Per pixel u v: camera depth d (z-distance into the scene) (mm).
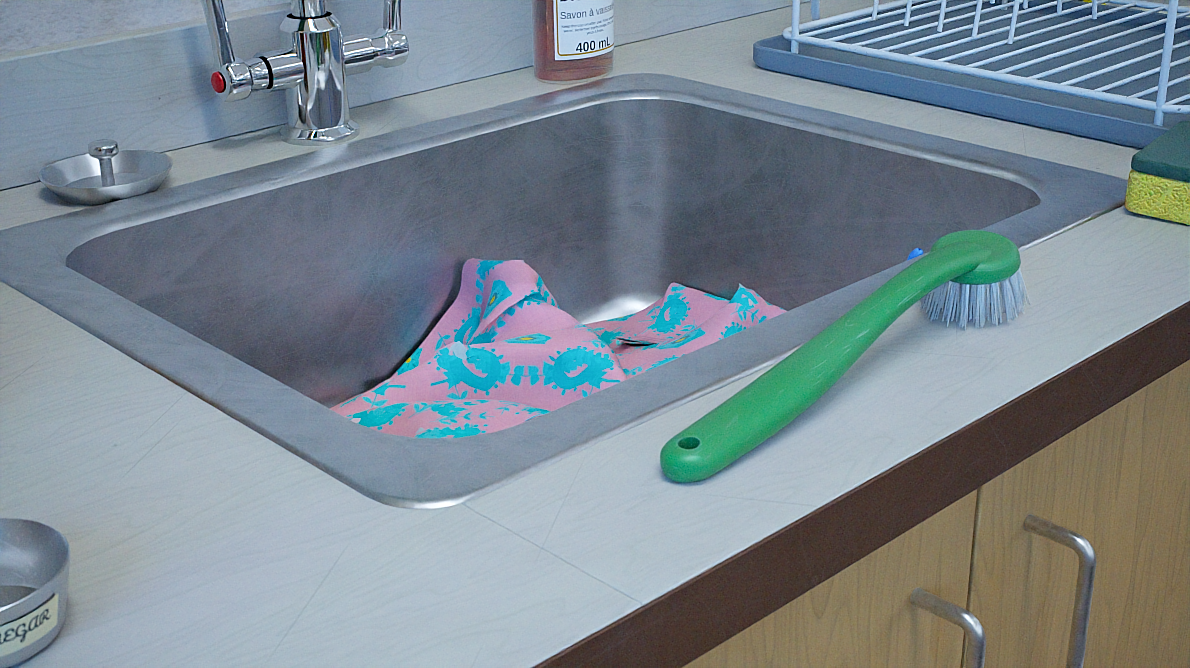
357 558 547
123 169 975
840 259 1055
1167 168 844
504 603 519
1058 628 825
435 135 1036
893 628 700
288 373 993
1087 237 837
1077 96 1093
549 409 908
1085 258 808
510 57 1204
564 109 1107
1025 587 783
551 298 1044
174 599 525
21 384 688
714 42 1290
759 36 1307
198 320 939
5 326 751
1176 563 916
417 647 497
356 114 1101
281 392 668
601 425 633
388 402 871
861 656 687
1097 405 711
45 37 961
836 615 663
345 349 1020
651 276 1180
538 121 1091
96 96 976
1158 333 735
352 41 1041
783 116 1066
